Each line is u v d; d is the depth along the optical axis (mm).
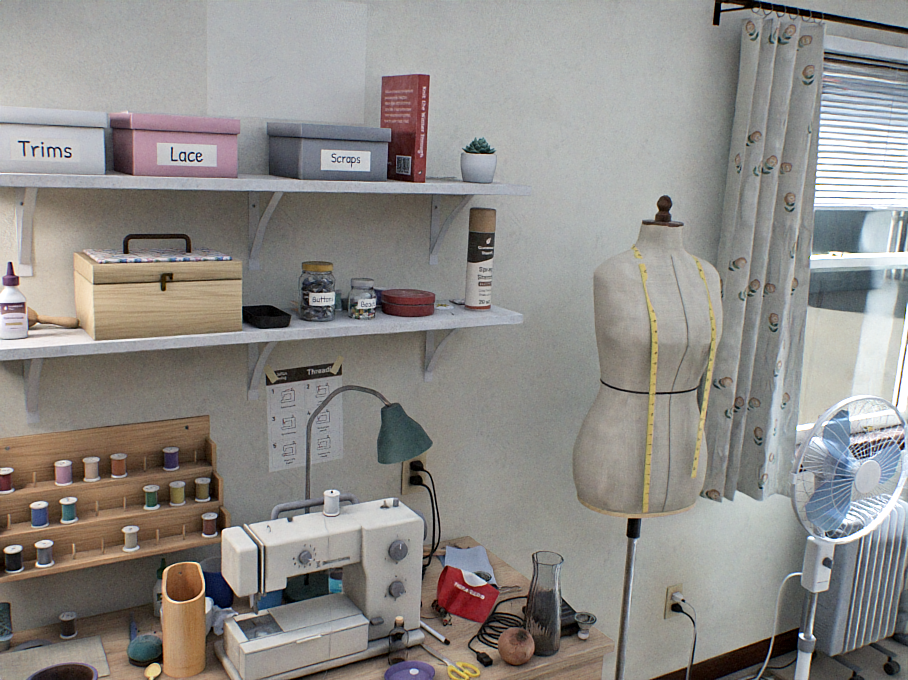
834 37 2750
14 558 1742
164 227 1911
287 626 1793
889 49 2895
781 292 2725
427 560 2317
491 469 2498
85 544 1849
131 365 1933
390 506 1920
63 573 1947
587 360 2599
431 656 1887
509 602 2126
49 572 1773
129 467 1965
